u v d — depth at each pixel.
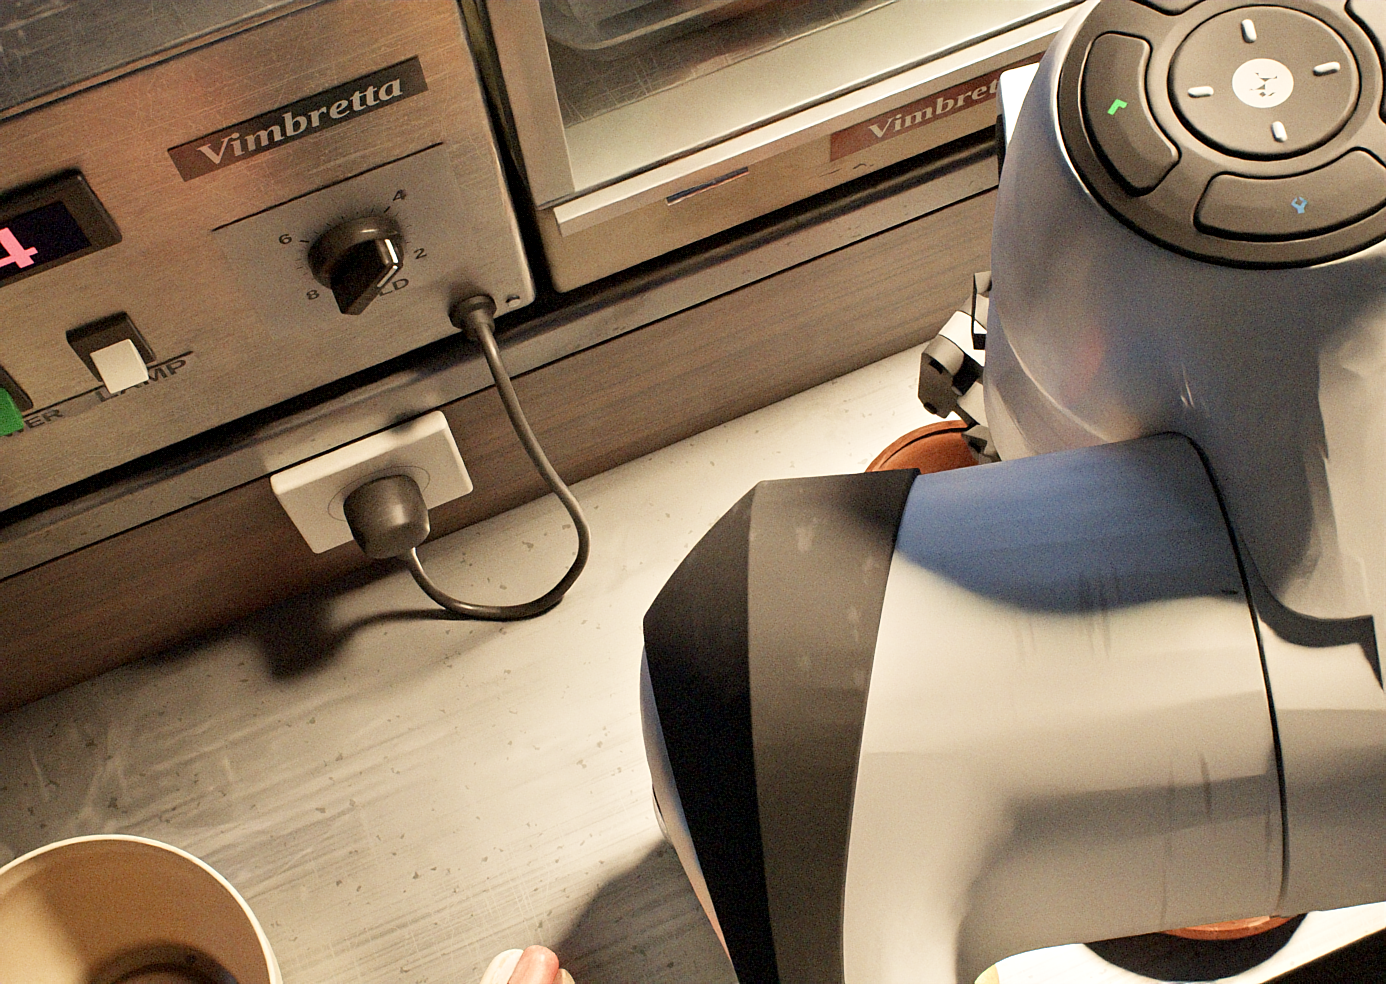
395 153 0.713
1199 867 0.351
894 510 0.366
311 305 0.782
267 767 0.987
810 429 1.042
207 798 0.983
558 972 0.920
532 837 0.969
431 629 1.010
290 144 0.683
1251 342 0.330
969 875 0.348
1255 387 0.333
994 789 0.344
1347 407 0.331
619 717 0.990
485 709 0.994
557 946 0.950
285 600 1.019
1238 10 0.339
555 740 0.987
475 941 0.952
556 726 0.989
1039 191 0.351
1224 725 0.340
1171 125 0.332
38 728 0.999
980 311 0.583
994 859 0.348
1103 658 0.343
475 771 0.982
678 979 0.942
